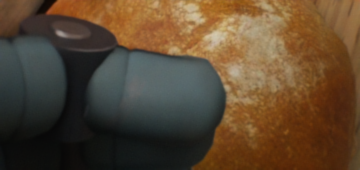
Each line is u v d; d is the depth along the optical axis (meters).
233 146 0.180
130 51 0.122
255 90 0.183
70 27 0.123
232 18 0.190
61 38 0.118
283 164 0.184
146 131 0.121
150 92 0.119
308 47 0.193
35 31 0.118
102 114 0.119
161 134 0.121
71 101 0.118
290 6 0.201
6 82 0.107
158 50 0.191
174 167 0.143
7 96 0.107
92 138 0.139
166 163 0.141
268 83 0.184
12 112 0.108
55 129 0.119
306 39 0.194
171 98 0.119
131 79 0.119
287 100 0.185
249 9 0.193
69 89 0.117
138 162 0.141
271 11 0.195
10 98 0.108
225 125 0.181
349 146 0.203
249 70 0.184
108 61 0.119
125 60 0.120
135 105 0.119
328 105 0.192
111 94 0.118
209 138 0.144
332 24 0.258
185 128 0.121
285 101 0.185
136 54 0.121
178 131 0.121
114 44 0.121
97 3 0.200
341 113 0.197
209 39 0.188
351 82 0.205
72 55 0.116
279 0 0.201
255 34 0.188
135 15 0.194
